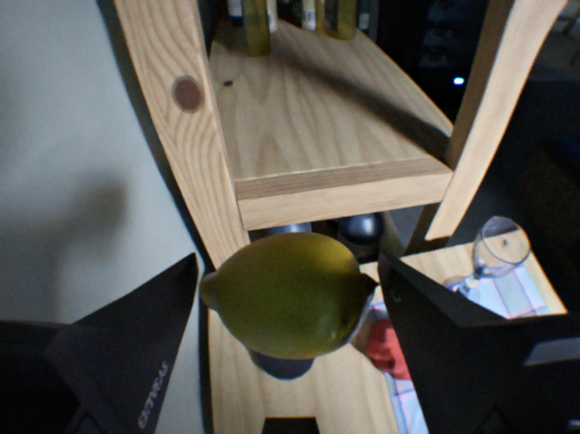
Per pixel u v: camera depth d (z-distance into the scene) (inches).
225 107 21.73
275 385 14.62
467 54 79.08
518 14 9.41
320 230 33.16
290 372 14.63
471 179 16.94
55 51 6.45
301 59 26.84
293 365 14.86
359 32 32.01
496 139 14.66
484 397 2.24
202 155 13.10
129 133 11.64
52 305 5.71
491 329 2.27
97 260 8.20
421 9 63.03
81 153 7.91
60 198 6.71
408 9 68.56
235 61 27.45
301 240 4.51
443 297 3.32
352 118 19.96
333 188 15.90
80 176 7.79
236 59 27.78
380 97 21.74
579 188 45.05
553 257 53.30
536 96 99.82
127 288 9.83
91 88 8.53
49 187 6.26
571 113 91.73
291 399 14.10
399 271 4.06
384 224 33.21
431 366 3.22
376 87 22.79
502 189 67.16
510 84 11.98
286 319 3.94
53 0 6.34
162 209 14.84
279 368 14.79
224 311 4.33
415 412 13.04
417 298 3.58
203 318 19.12
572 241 48.05
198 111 11.46
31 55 5.58
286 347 4.05
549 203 53.38
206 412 15.08
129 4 7.85
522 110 92.01
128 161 11.37
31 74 5.58
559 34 160.42
